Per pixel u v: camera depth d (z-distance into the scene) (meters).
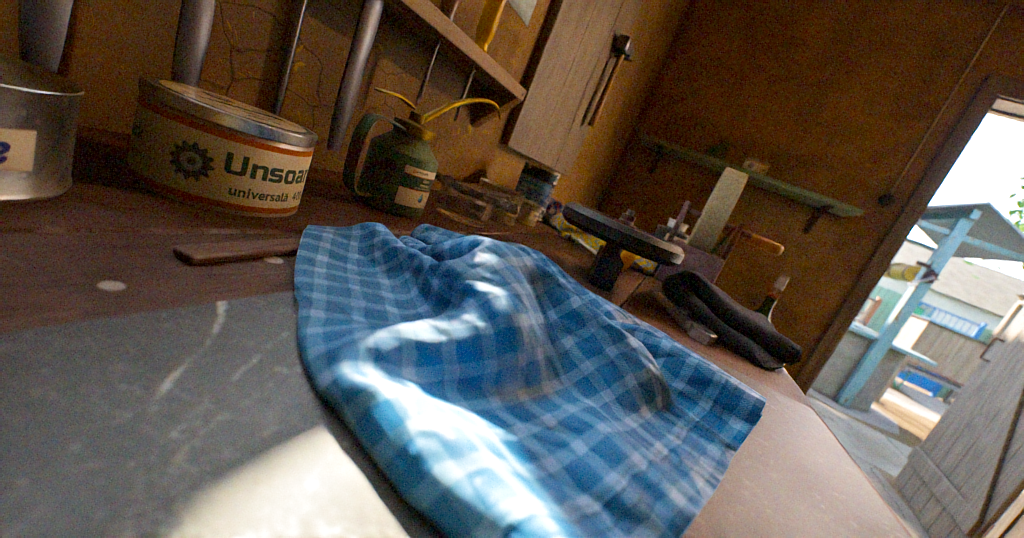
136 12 0.322
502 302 0.189
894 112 1.677
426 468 0.111
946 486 2.109
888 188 1.702
